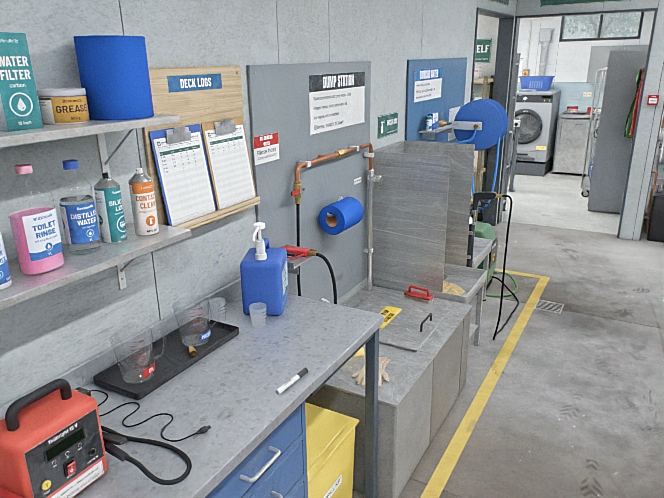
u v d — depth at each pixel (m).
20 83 1.224
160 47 1.737
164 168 1.776
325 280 2.880
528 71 9.068
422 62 3.602
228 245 2.170
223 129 2.004
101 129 1.336
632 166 5.504
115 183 1.509
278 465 1.626
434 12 3.697
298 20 2.359
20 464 1.096
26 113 1.245
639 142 5.417
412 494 2.444
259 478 1.546
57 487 1.173
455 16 4.068
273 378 1.674
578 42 8.671
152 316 1.873
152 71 1.705
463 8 4.196
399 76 3.357
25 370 1.501
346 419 2.212
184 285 1.986
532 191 7.752
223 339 1.868
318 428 2.154
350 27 2.753
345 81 2.751
